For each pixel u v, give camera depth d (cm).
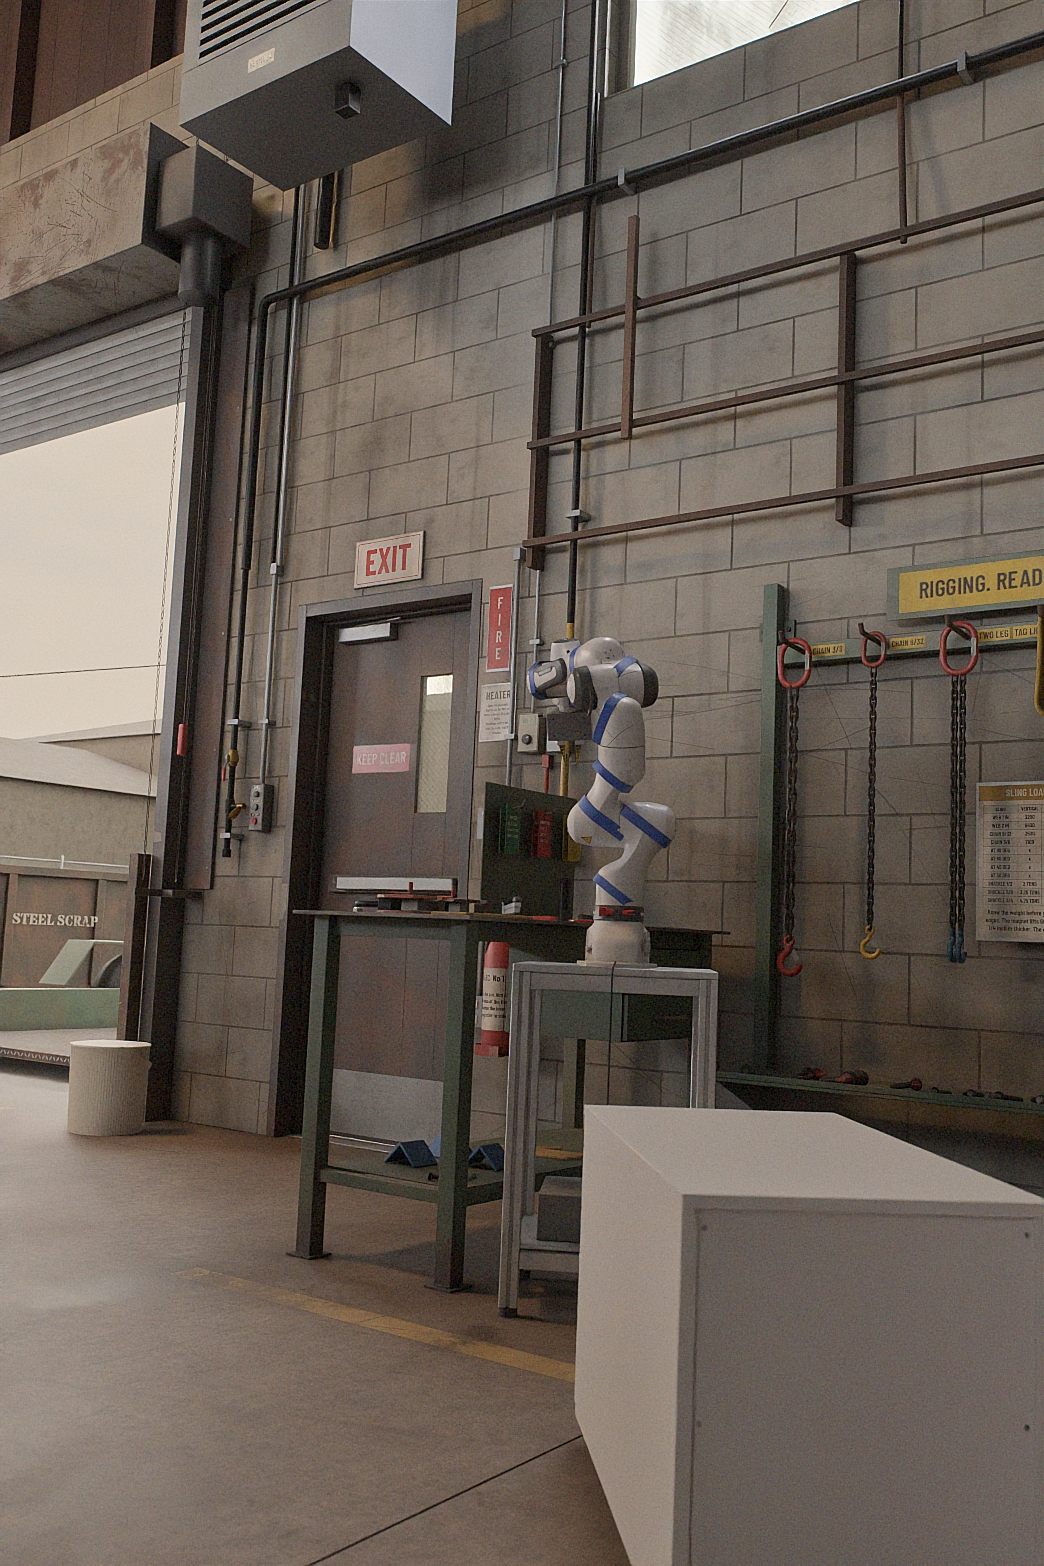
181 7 687.1
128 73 707.3
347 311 570.7
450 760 530.1
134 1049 533.5
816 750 424.9
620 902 319.5
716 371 462.2
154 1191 420.7
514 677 493.5
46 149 718.3
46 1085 676.1
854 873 413.1
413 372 544.5
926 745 404.7
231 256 616.8
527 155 522.8
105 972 910.6
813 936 418.4
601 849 466.7
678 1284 153.2
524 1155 335.3
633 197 491.1
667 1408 155.5
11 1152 479.5
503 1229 299.6
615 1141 199.2
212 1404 235.8
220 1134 541.3
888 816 409.0
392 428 547.6
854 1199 154.9
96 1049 527.8
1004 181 411.0
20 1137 513.0
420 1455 216.7
